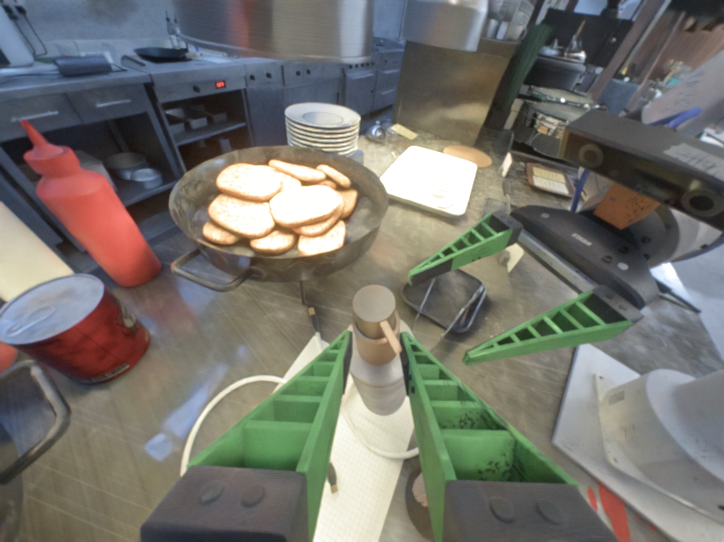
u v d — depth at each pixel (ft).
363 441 0.958
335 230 1.285
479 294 1.431
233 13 0.553
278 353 1.180
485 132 4.112
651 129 0.527
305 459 0.193
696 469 0.809
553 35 5.987
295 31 0.586
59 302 0.866
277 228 1.247
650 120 0.662
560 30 5.886
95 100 4.329
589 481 0.958
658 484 0.924
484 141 3.770
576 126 0.610
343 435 0.980
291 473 0.181
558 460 0.998
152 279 1.388
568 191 2.769
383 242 1.836
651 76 26.646
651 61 16.071
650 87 22.724
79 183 0.981
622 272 0.559
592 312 0.571
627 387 1.056
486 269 1.756
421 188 2.445
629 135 0.540
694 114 0.549
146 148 6.423
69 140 5.860
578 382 1.211
